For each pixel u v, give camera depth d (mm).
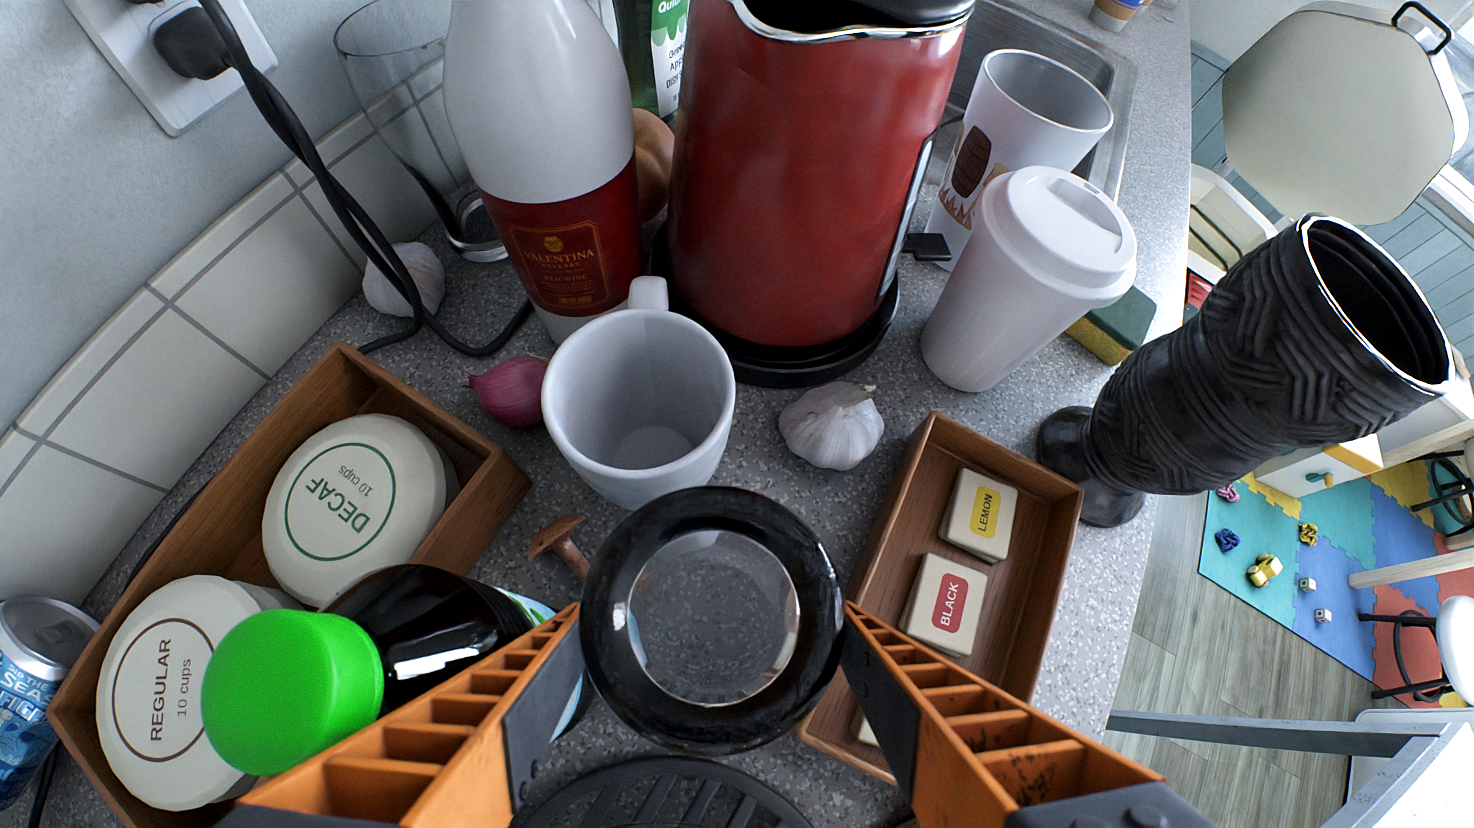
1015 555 304
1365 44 652
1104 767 65
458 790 62
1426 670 1218
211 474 275
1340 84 735
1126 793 56
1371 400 153
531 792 233
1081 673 282
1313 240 187
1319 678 1190
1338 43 692
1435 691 1112
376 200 314
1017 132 271
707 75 195
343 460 246
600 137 197
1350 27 656
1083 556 313
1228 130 1015
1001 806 57
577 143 191
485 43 156
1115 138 521
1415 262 1228
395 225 339
